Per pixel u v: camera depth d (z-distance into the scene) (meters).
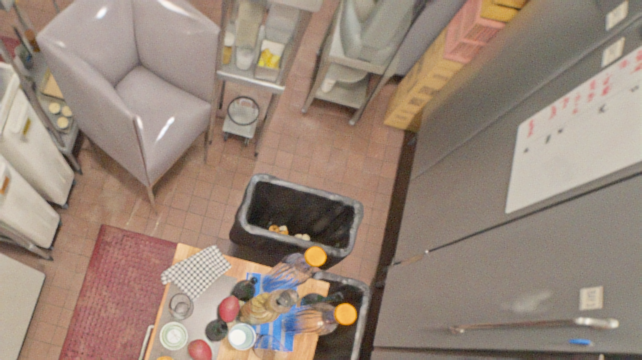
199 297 0.680
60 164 1.406
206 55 1.037
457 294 0.985
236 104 1.624
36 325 1.564
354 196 1.661
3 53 0.955
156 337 0.669
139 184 1.662
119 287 1.576
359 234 1.634
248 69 1.225
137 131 0.988
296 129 1.709
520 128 0.941
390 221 1.643
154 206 1.532
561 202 0.779
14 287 1.319
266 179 0.827
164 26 1.021
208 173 1.672
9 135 1.043
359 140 1.702
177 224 1.635
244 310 0.589
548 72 0.902
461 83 1.276
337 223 0.914
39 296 1.582
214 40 0.986
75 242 1.619
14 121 1.049
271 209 0.955
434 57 1.379
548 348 0.697
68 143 1.429
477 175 1.061
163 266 1.592
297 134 1.705
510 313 0.803
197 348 0.597
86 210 1.642
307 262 0.459
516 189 0.900
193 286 0.682
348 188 1.666
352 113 1.722
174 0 0.973
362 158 1.688
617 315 0.599
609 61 0.750
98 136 1.247
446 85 1.373
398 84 1.749
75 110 1.197
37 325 1.564
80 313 1.558
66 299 1.580
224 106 1.723
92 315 1.557
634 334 0.568
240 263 0.692
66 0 1.804
